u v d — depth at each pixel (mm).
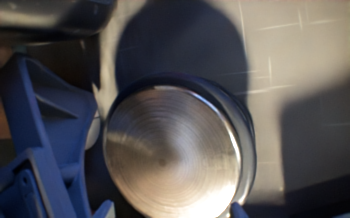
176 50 173
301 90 147
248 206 172
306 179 154
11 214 110
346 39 133
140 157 150
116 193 217
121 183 162
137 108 147
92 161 222
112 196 220
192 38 168
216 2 157
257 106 159
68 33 146
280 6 143
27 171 104
